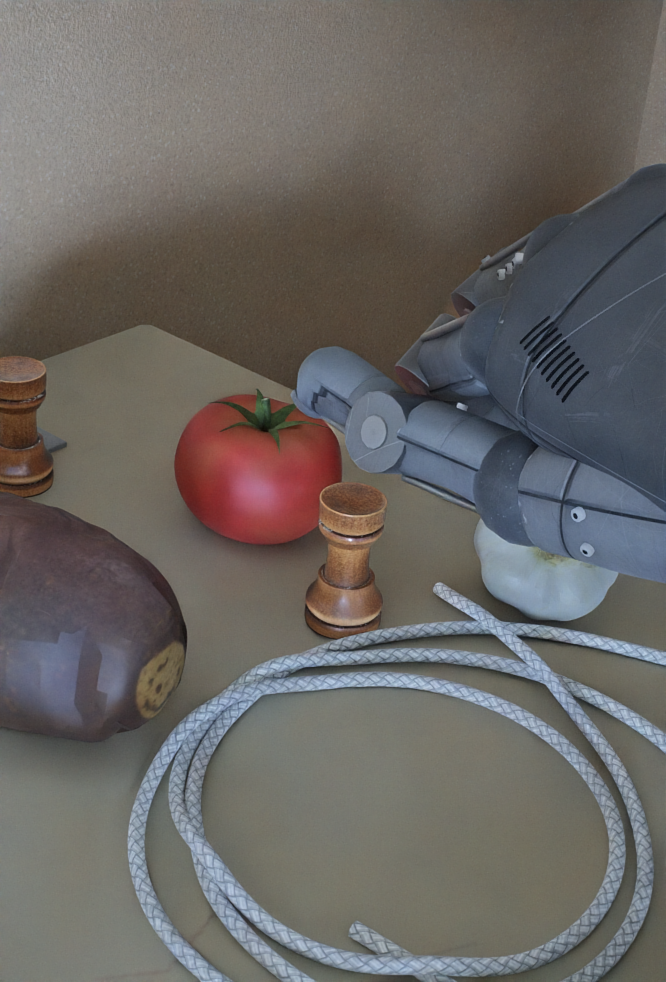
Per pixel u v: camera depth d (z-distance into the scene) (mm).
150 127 704
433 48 848
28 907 385
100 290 718
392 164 859
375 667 484
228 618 501
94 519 548
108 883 395
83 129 673
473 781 440
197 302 775
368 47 804
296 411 535
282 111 771
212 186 751
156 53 690
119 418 617
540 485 334
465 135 904
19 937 377
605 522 320
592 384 315
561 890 405
